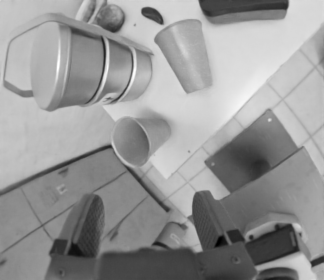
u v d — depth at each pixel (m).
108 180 1.115
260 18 0.175
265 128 0.882
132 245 0.893
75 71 0.137
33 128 0.524
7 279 0.268
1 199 0.460
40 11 0.226
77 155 1.055
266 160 0.936
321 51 0.602
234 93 0.241
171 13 0.231
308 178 0.356
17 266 0.346
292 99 0.774
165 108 0.298
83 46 0.133
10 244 0.382
